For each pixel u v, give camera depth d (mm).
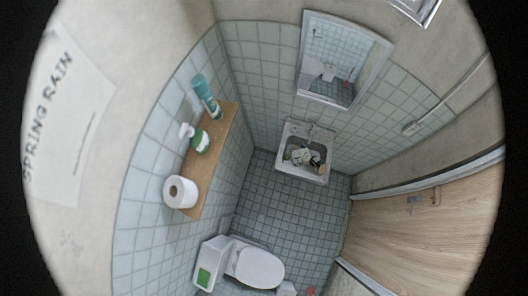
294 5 364
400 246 561
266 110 1048
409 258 429
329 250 1379
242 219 1596
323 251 1384
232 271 1053
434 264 216
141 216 343
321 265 1323
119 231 242
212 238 982
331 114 824
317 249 1403
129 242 277
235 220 1595
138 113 299
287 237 1490
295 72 649
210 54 538
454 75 169
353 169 1468
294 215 1572
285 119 1072
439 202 354
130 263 262
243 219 1595
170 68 369
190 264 718
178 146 507
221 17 473
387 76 425
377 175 1099
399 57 328
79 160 131
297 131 1029
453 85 199
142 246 335
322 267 1311
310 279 1272
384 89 487
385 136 756
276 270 1002
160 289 400
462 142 222
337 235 1432
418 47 239
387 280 511
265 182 1728
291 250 1431
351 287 792
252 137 1633
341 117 808
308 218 1545
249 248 1093
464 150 205
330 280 1177
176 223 556
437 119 382
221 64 650
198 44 444
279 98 876
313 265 1336
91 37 92
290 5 369
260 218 1589
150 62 286
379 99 550
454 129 285
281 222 1556
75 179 118
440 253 212
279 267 1012
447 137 342
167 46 321
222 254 811
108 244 195
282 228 1531
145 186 360
